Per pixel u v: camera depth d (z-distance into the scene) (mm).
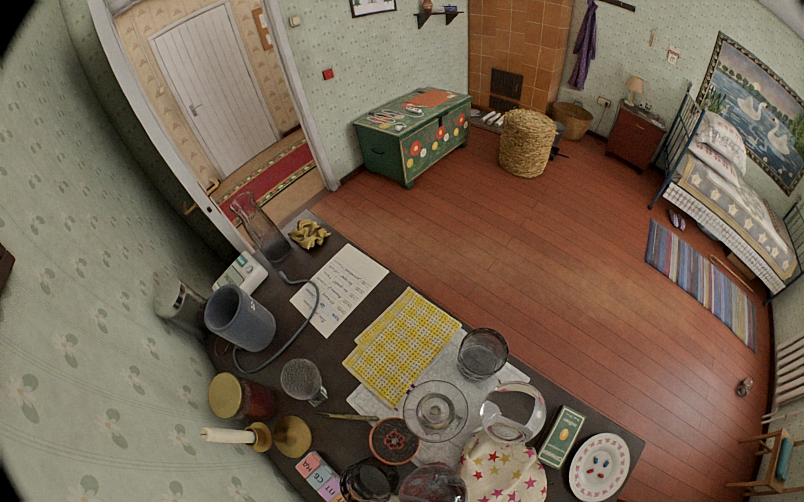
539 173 2095
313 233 689
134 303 336
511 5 1659
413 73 2077
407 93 2185
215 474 227
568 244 1684
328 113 1711
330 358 497
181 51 1324
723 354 988
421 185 2130
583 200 1925
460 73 2556
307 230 678
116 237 374
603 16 1406
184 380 350
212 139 2241
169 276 600
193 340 502
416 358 472
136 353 259
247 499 233
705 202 1320
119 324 253
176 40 1196
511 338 1363
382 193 2112
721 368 940
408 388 443
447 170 2225
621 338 1261
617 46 1562
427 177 2186
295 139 2928
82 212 244
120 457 100
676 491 605
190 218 1265
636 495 702
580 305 1422
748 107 773
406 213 1957
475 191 2044
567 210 1869
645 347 1195
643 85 1661
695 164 1268
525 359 1287
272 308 571
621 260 1566
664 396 992
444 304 1518
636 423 957
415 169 2014
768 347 811
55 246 136
